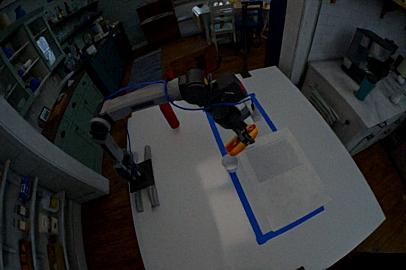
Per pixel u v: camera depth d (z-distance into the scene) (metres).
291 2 0.685
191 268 0.509
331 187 0.652
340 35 0.850
